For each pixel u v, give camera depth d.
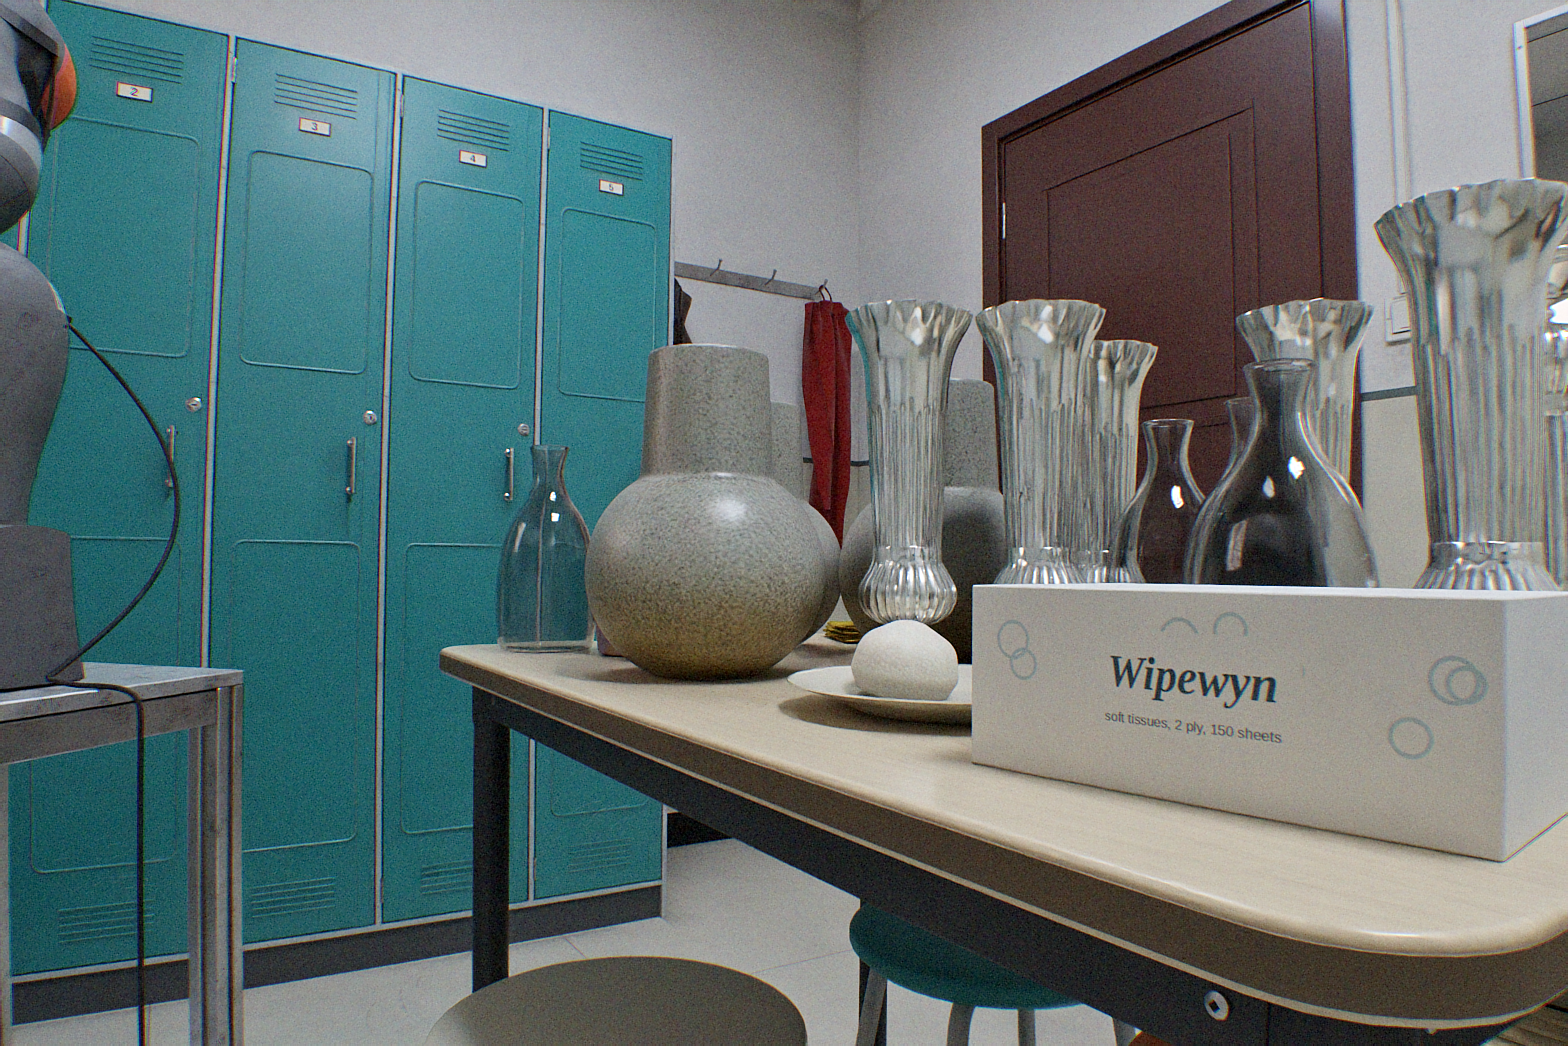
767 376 0.775
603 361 2.258
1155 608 0.369
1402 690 0.303
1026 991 0.888
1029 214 2.657
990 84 2.794
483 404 2.110
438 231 2.067
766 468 0.762
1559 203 0.472
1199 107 2.210
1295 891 0.259
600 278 2.258
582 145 2.242
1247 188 2.102
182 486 1.806
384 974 1.943
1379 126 1.863
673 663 0.719
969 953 0.958
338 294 1.959
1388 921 0.235
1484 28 1.699
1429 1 1.780
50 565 0.908
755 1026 0.800
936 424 0.740
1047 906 0.302
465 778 2.070
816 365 3.127
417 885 2.011
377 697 1.982
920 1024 1.767
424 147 2.054
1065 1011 1.817
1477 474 0.490
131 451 1.763
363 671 1.969
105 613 1.735
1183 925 0.261
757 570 0.699
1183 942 0.261
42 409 0.941
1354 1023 0.255
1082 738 0.391
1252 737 0.339
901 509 0.735
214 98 1.844
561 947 2.111
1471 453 0.491
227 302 1.852
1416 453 1.800
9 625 0.865
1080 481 0.864
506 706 0.924
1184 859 0.289
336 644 1.943
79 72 1.724
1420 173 1.798
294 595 1.904
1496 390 0.485
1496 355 0.485
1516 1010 0.225
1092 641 0.389
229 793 1.074
